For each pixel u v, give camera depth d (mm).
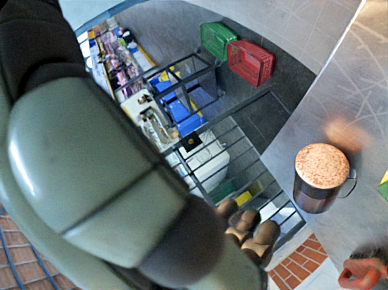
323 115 185
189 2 1434
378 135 116
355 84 116
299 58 894
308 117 215
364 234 190
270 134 1234
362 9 63
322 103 175
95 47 7537
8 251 2467
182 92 1978
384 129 106
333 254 327
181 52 2825
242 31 1183
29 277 2502
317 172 175
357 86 115
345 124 156
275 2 712
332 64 128
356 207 193
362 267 176
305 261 700
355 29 80
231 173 5820
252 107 1293
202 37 1488
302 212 405
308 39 728
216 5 1163
